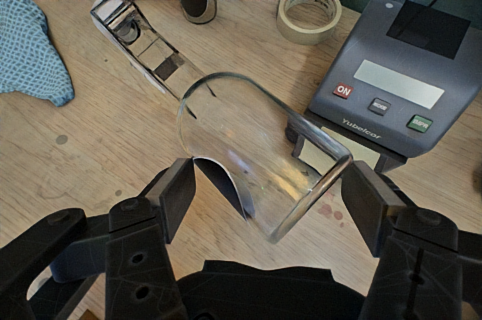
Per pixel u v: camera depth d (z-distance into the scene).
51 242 0.069
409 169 0.316
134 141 0.327
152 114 0.342
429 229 0.068
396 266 0.051
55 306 0.073
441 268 0.051
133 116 0.341
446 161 0.320
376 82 0.235
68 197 0.301
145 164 0.316
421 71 0.228
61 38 0.387
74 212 0.080
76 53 0.378
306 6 0.417
